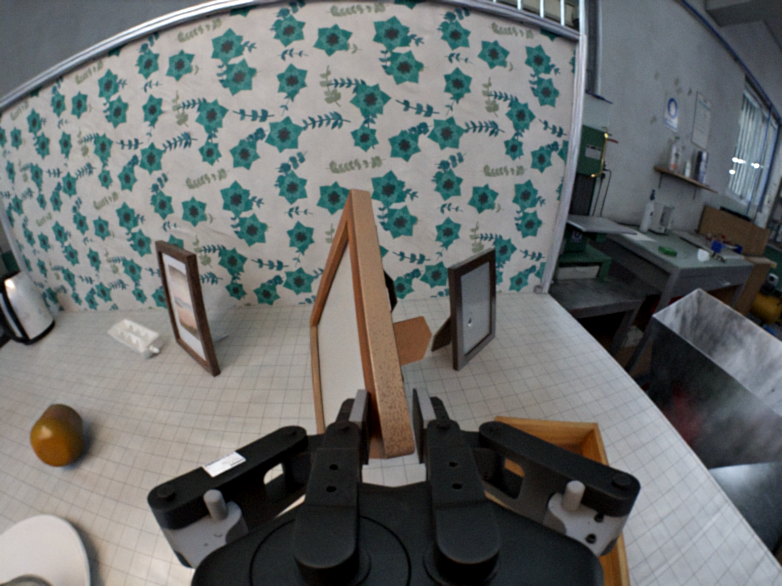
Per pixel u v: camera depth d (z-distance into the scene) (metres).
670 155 1.118
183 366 0.420
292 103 0.427
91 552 0.111
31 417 0.209
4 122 0.214
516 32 0.398
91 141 0.344
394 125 0.477
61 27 0.389
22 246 0.376
